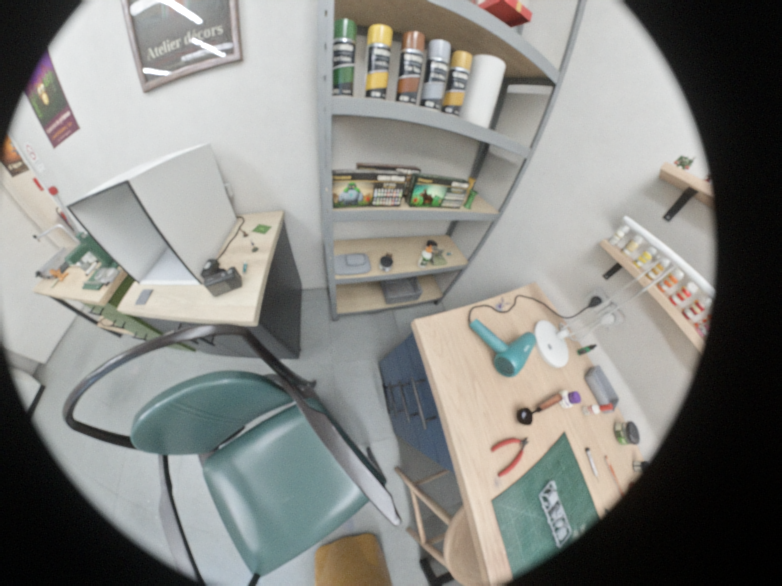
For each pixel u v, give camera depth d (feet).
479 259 2.936
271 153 2.070
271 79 1.399
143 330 1.623
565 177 1.169
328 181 1.548
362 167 1.832
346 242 3.314
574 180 1.065
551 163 1.310
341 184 1.644
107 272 1.052
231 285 1.455
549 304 1.410
